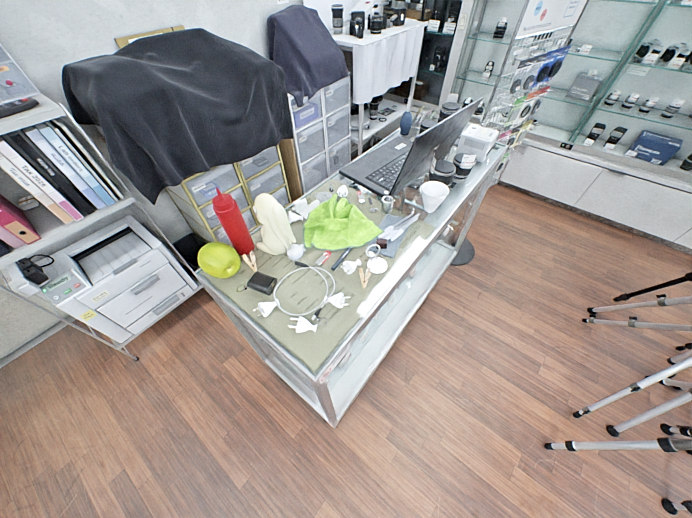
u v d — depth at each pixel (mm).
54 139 847
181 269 1415
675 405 1078
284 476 1163
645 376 1402
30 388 1395
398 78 1948
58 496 1126
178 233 1678
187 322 1625
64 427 1284
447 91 2230
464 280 1806
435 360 1472
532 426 1274
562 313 1646
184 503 1110
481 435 1252
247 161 1414
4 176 1016
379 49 1664
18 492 1135
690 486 1133
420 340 1544
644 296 1718
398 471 1171
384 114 2278
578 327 1588
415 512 1088
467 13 1849
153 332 1586
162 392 1379
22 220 918
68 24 963
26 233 899
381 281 692
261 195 628
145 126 989
